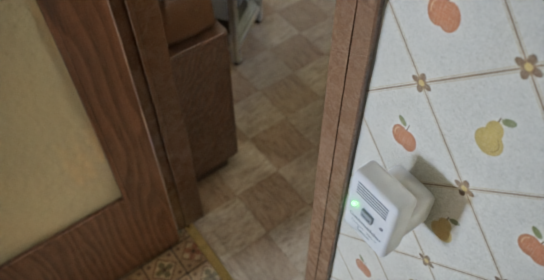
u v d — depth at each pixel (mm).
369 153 690
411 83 551
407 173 633
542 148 452
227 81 2174
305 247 2365
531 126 450
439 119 542
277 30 3288
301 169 2630
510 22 418
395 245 626
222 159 2535
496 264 582
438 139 559
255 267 2308
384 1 523
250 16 3158
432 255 684
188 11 1849
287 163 2654
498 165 505
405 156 625
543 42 403
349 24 574
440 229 639
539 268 529
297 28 3298
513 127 467
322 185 838
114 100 1590
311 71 3061
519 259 547
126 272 2282
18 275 1850
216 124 2321
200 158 2415
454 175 566
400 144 621
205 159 2445
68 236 1878
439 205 616
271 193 2545
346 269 954
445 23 474
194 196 2307
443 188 594
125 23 1490
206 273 2294
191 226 2435
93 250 2026
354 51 591
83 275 2095
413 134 591
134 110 1669
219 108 2259
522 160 477
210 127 2308
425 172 607
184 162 2096
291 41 3224
